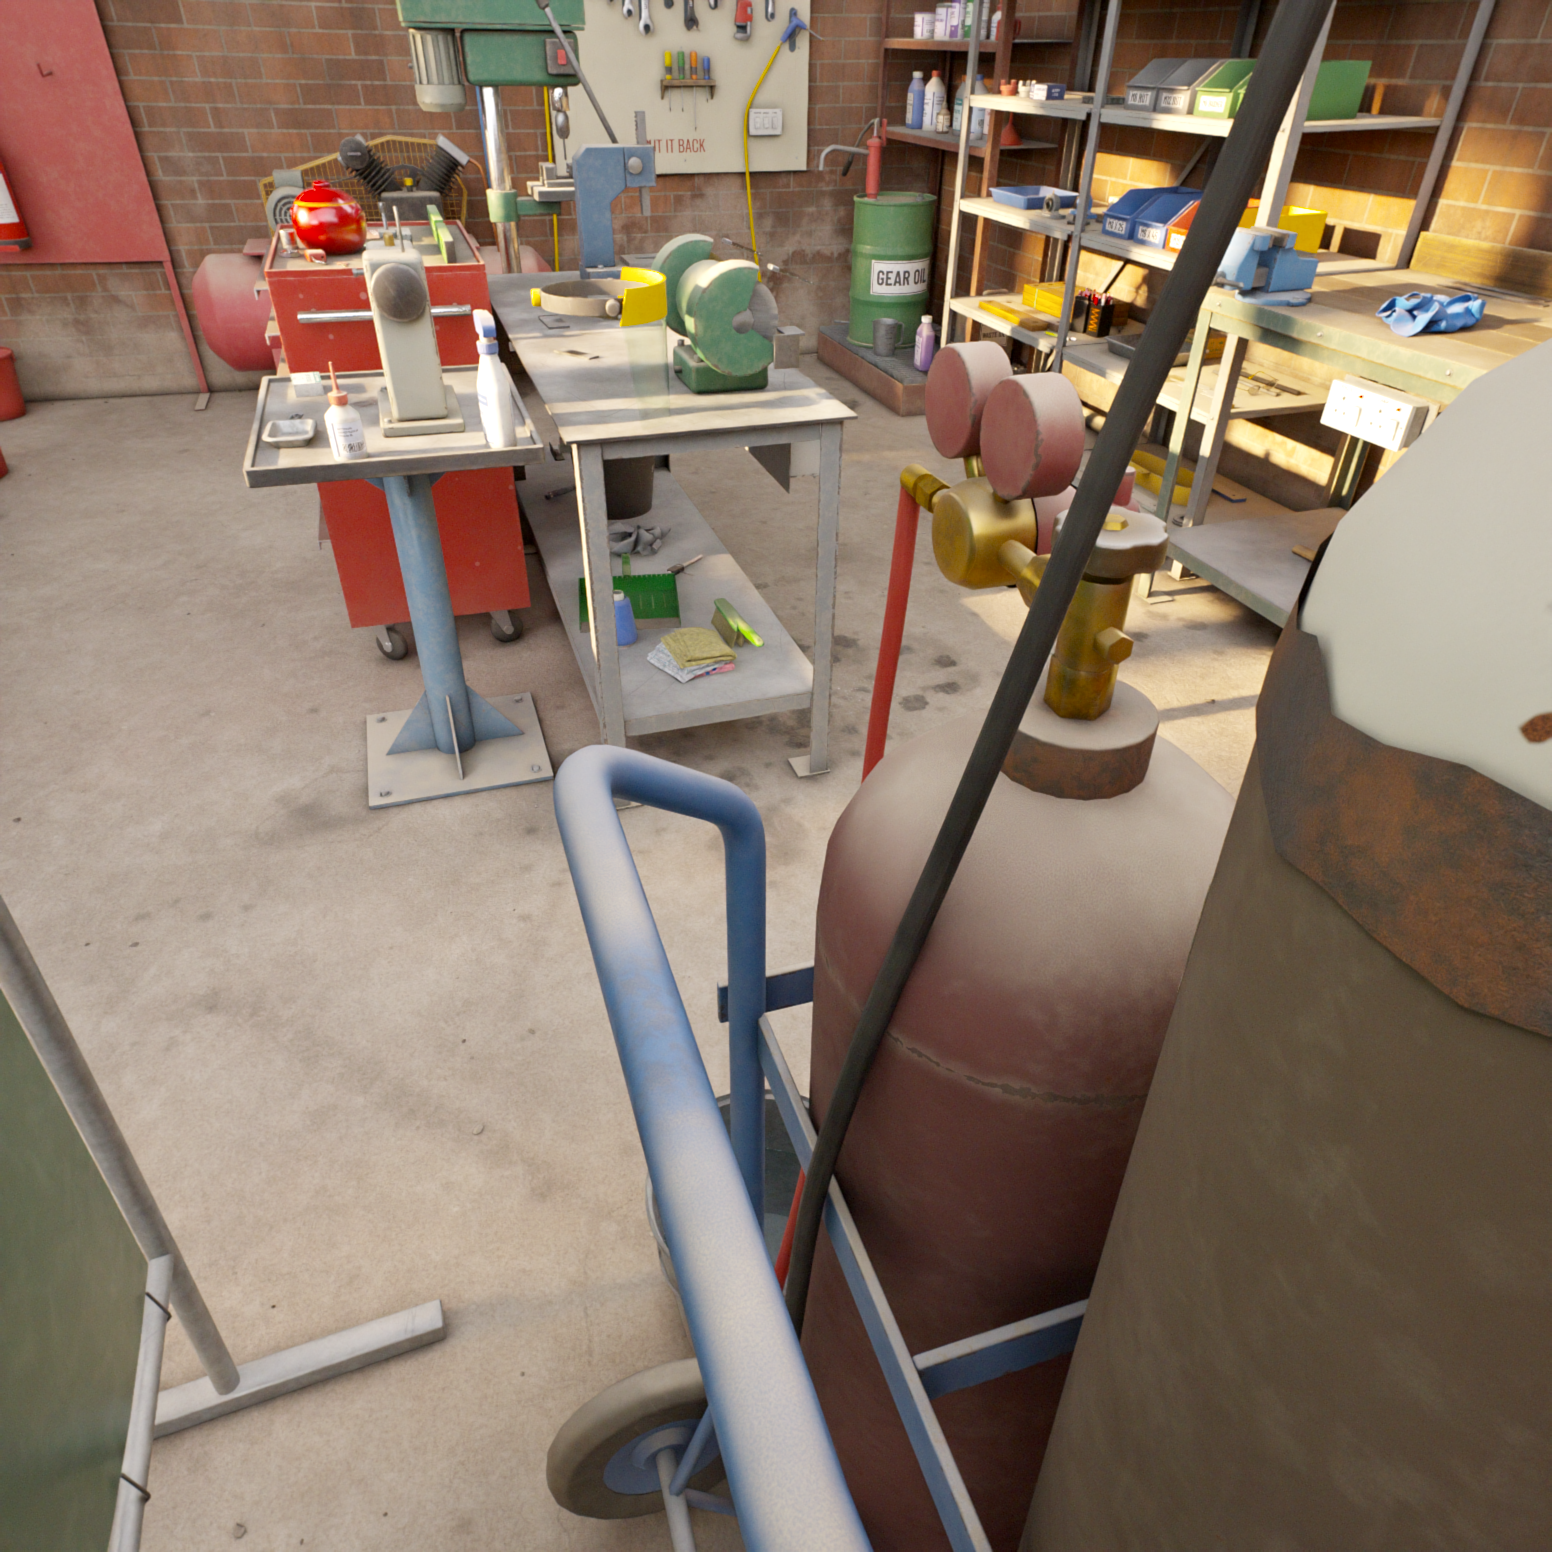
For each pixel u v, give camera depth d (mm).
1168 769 588
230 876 2194
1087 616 527
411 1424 1341
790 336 2040
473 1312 1454
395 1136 1681
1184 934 529
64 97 4366
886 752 2588
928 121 5038
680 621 2648
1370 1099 240
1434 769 209
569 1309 1457
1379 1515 277
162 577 3378
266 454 1946
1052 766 547
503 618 2989
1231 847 300
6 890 2157
